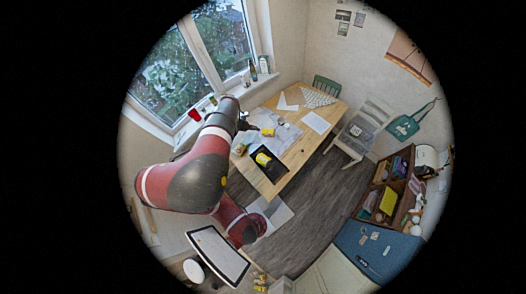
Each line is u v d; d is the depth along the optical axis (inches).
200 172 5.34
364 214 40.70
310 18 23.65
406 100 23.58
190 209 4.68
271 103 41.35
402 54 14.70
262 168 29.24
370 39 18.60
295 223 45.97
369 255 17.86
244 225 15.27
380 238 19.49
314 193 52.13
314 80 45.35
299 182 55.07
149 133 14.64
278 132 34.50
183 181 4.54
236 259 10.27
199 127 25.82
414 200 19.86
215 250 9.39
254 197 52.27
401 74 19.47
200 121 26.75
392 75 22.20
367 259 17.22
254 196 52.50
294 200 51.08
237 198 52.04
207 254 7.90
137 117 11.51
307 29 28.47
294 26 24.72
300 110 38.88
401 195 30.40
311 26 26.52
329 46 29.98
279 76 39.40
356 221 35.86
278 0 13.93
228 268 7.93
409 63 14.85
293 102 40.92
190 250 18.61
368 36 18.22
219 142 7.82
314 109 38.98
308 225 45.19
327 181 54.49
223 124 9.16
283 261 37.23
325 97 42.28
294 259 37.57
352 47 24.92
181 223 22.80
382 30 13.64
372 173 54.42
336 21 20.11
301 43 33.21
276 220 46.53
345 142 43.26
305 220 46.38
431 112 17.36
